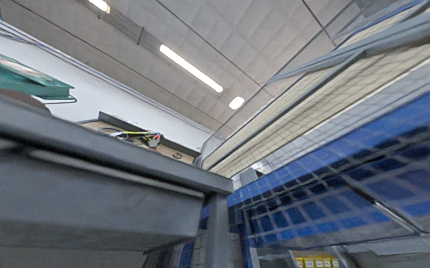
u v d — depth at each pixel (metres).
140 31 4.196
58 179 0.239
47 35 4.139
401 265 1.324
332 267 0.941
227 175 0.755
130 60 4.754
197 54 4.555
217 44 4.346
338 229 0.313
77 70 1.662
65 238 0.279
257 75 4.930
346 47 0.552
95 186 0.264
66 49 4.437
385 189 0.297
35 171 0.230
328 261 0.947
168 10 3.673
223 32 4.136
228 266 0.255
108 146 0.299
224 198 0.424
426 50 0.342
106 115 1.048
